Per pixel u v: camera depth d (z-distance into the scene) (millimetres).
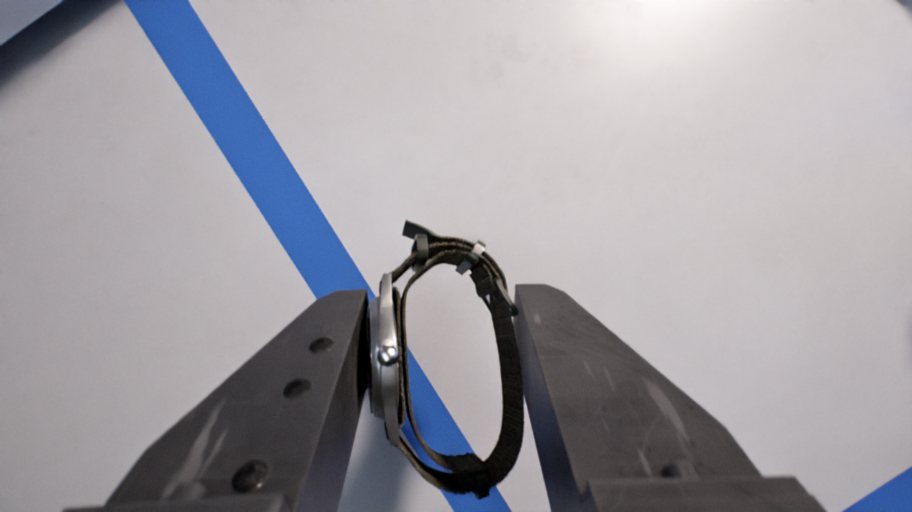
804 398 210
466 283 199
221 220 192
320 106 192
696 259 204
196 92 188
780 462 212
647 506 60
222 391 91
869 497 215
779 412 210
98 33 185
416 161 195
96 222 190
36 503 196
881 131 204
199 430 82
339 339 106
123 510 61
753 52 199
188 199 191
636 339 205
